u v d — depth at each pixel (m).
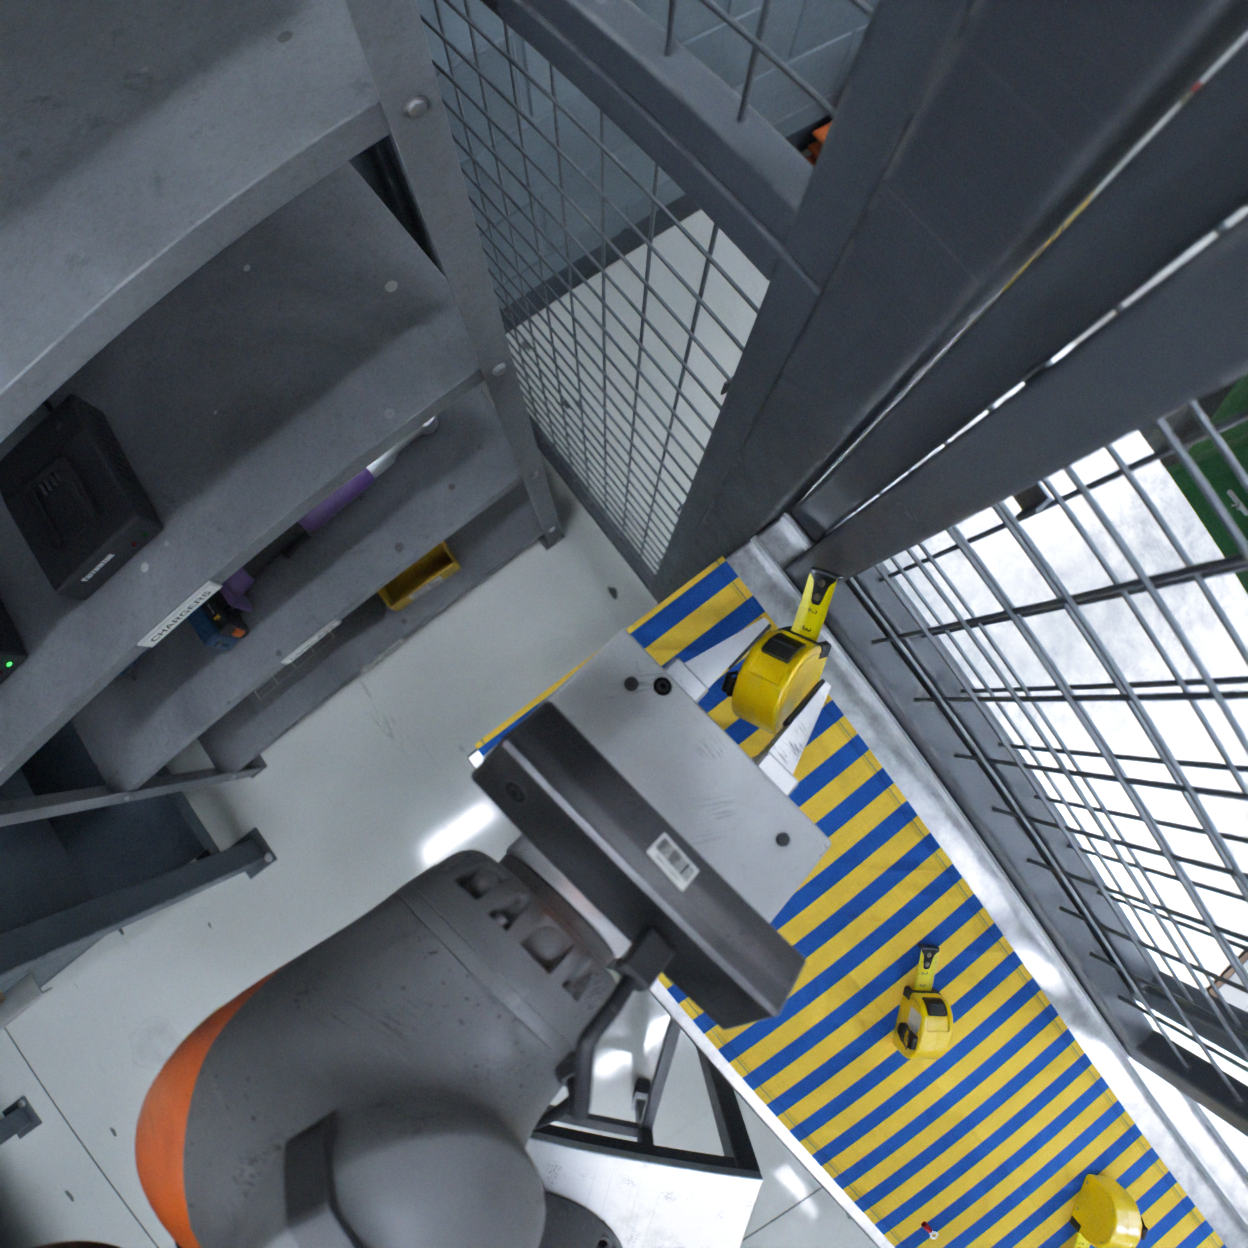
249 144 0.345
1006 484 0.260
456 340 0.719
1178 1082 0.458
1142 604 0.577
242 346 0.718
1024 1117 0.528
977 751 0.478
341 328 0.720
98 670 0.681
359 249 0.730
